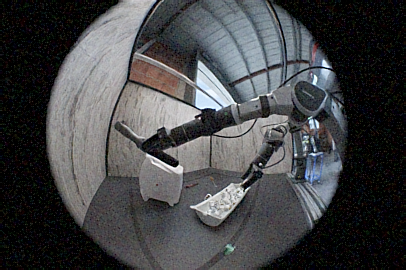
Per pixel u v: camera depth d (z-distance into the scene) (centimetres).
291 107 7.2
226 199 23.9
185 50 198.4
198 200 32.4
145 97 60.5
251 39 117.2
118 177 34.9
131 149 49.0
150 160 28.8
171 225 14.2
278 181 33.5
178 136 20.7
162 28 89.6
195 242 7.9
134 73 81.3
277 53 115.9
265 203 19.1
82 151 8.0
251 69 257.1
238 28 91.0
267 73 235.2
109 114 33.6
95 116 16.7
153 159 30.8
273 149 19.5
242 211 19.8
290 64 110.6
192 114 101.0
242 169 78.8
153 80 107.8
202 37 150.6
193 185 49.8
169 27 98.2
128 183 33.7
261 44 112.4
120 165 40.0
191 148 93.1
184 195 36.7
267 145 21.1
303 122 6.5
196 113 106.5
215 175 74.5
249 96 457.4
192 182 56.6
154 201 26.1
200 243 7.5
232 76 323.8
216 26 101.7
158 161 30.6
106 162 31.1
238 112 16.5
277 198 17.9
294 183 16.8
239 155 85.7
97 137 20.9
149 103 63.3
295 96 5.3
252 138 77.8
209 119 21.6
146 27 69.4
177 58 151.0
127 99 48.4
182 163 81.5
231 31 111.2
